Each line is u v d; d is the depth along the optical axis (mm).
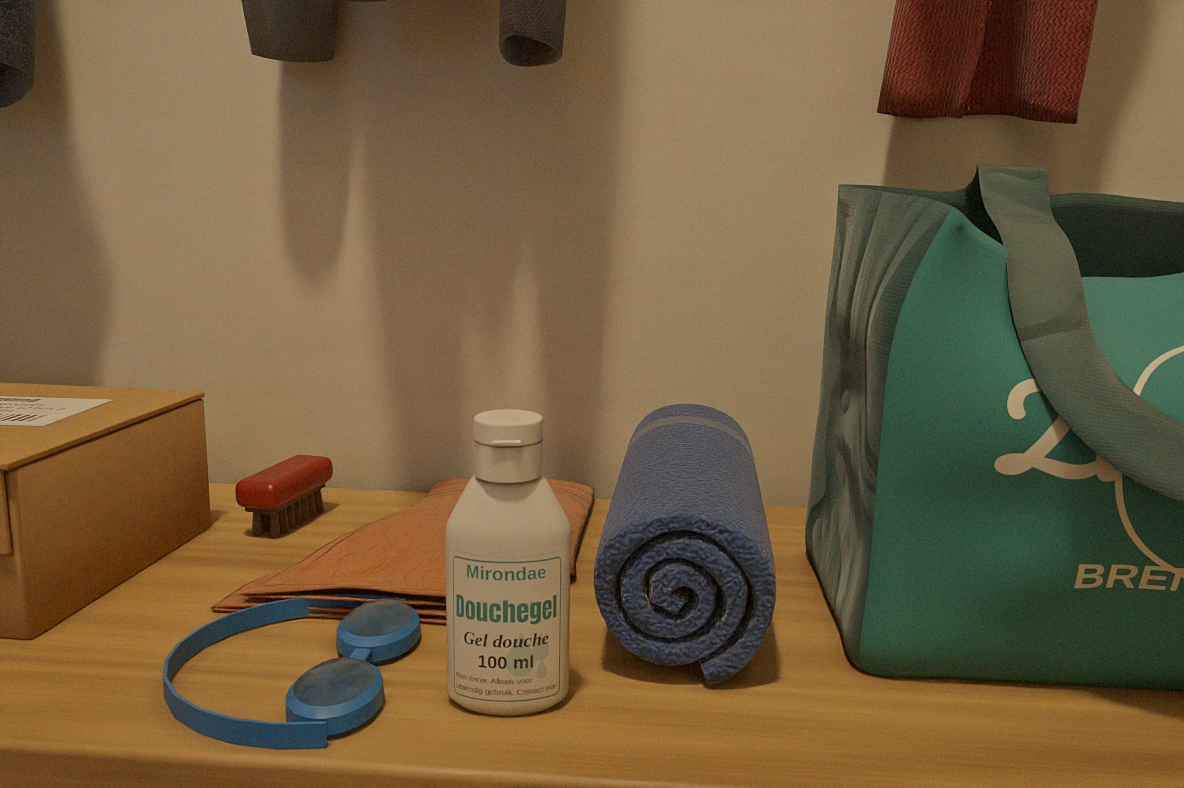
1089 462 389
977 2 554
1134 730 400
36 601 464
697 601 424
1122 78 637
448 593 399
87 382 737
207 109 690
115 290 721
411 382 716
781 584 547
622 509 444
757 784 358
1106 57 635
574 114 670
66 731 385
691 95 661
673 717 403
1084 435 381
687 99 662
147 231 710
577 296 694
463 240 693
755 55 653
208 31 679
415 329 708
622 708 410
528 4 531
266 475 608
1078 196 546
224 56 681
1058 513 401
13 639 463
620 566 422
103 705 405
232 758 370
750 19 649
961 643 427
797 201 669
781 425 699
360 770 366
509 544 385
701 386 699
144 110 693
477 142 679
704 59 656
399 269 700
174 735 383
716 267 682
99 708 402
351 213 695
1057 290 420
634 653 428
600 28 657
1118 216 543
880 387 415
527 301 697
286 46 612
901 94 605
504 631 391
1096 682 431
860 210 479
